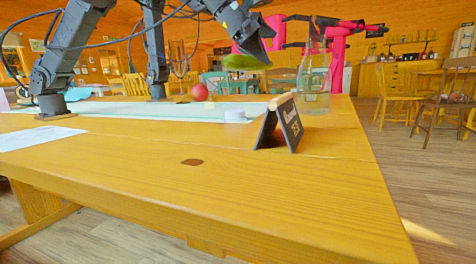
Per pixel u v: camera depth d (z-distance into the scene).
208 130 0.379
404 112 3.795
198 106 0.672
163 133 0.377
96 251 1.096
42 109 0.581
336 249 0.117
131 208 0.189
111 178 0.216
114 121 0.514
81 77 6.428
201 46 10.833
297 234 0.128
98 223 1.311
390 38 5.538
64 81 0.592
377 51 5.728
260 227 0.136
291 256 0.130
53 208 1.340
